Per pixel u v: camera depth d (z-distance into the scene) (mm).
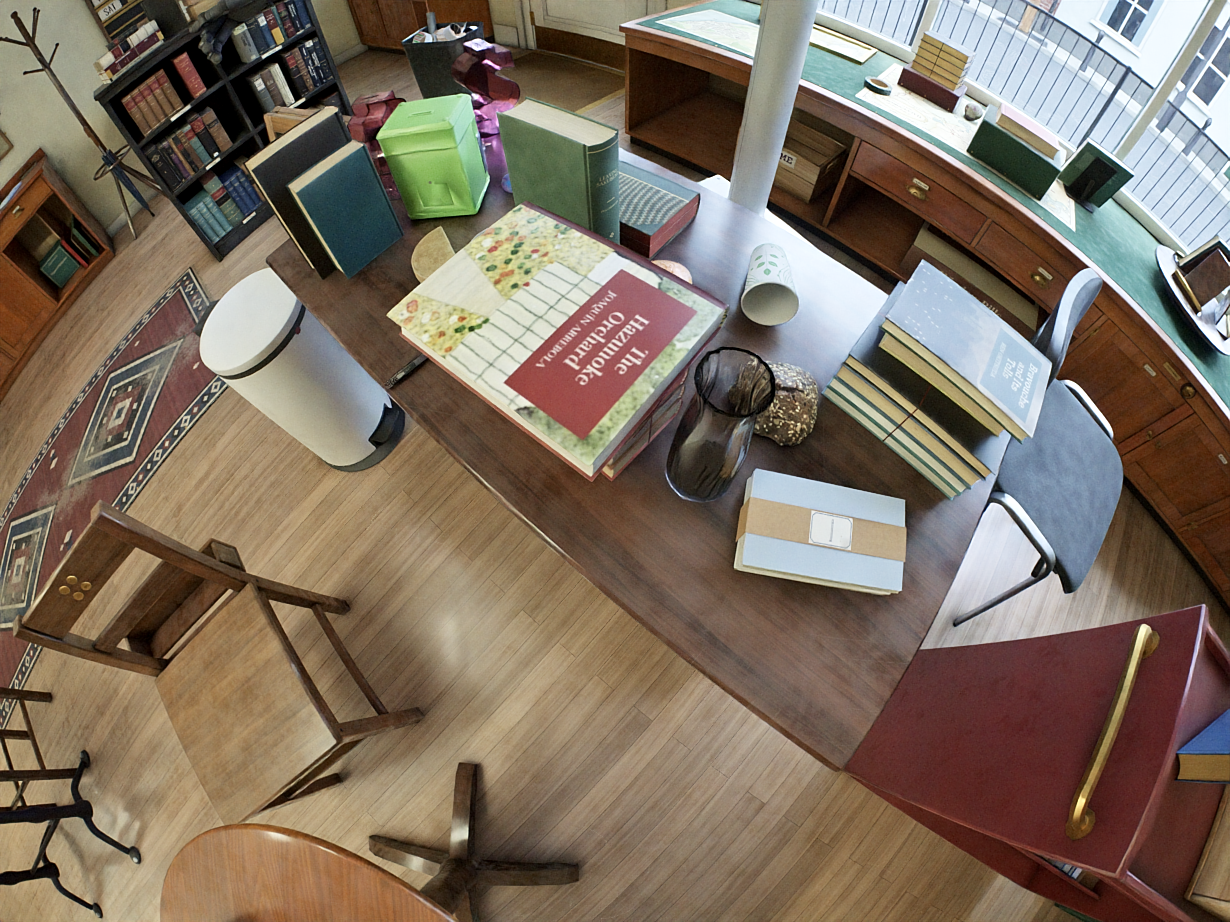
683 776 1060
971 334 469
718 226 732
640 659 1181
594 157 453
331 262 695
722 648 490
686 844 985
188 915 315
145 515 1306
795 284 685
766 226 736
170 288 1771
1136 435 1157
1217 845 181
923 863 909
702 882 939
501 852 971
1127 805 260
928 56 1165
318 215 577
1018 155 1015
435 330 396
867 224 1695
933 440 516
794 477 516
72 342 1700
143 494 1339
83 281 1845
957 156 1120
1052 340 620
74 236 1726
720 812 1018
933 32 1120
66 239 1652
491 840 984
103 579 521
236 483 1362
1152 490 1199
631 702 1138
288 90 1539
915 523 540
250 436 1432
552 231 442
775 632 495
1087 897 528
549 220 448
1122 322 991
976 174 1091
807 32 765
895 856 929
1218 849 175
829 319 659
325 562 1268
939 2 1123
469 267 425
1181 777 252
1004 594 949
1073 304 643
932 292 492
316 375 1035
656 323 396
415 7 2160
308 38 1460
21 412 1523
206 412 1475
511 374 377
